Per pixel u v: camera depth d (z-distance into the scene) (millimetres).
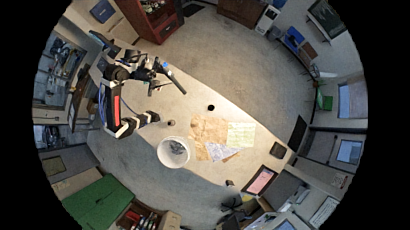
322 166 769
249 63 1853
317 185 441
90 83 1030
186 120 754
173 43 1882
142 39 1903
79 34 454
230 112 759
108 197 959
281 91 1816
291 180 1149
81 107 1255
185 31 1910
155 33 1457
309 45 1147
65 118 807
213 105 738
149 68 259
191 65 1841
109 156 1693
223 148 736
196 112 758
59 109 609
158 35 1558
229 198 1643
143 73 277
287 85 1829
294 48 1421
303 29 981
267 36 1863
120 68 227
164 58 1854
